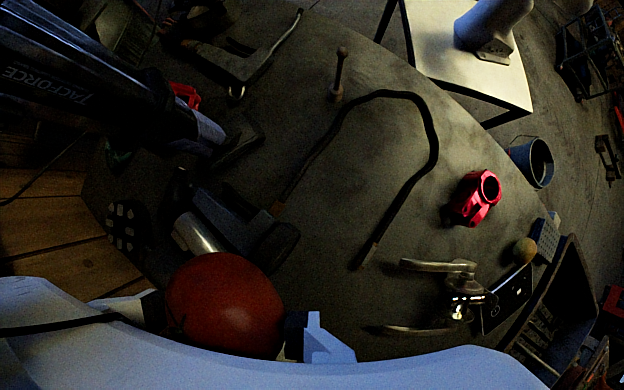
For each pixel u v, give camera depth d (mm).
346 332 297
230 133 244
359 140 283
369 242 289
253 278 85
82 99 61
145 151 294
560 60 1002
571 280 360
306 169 262
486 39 334
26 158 218
